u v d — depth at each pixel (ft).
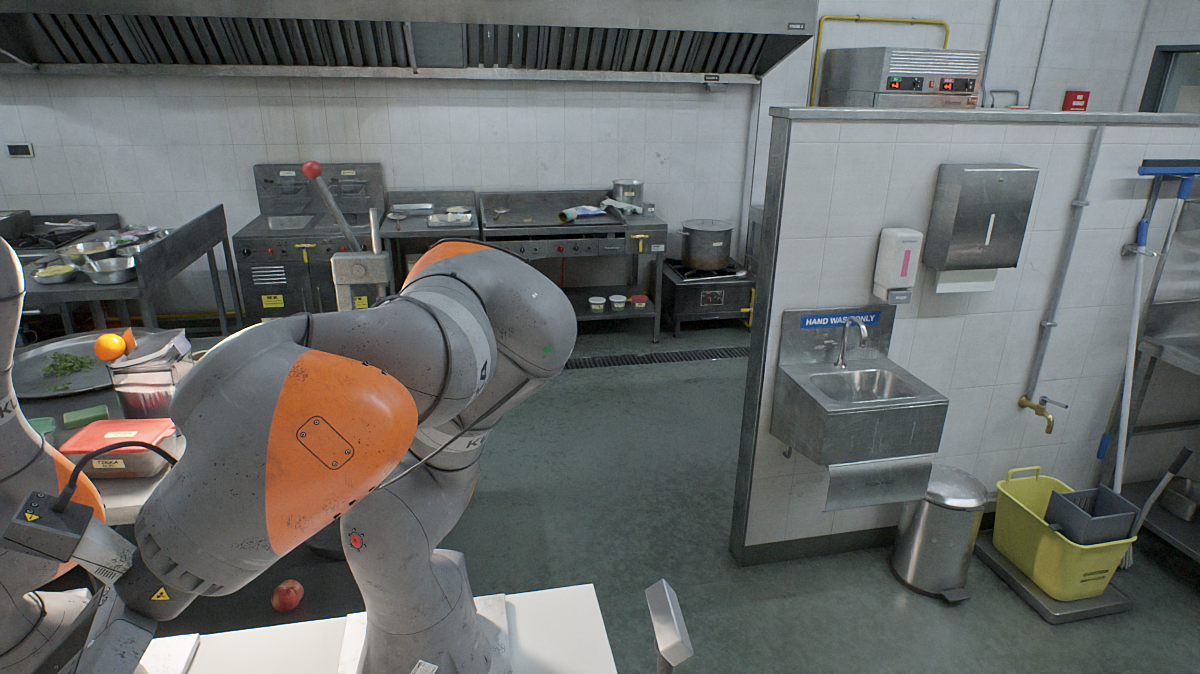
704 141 16.575
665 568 8.514
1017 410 8.627
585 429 11.775
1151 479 9.677
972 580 8.393
